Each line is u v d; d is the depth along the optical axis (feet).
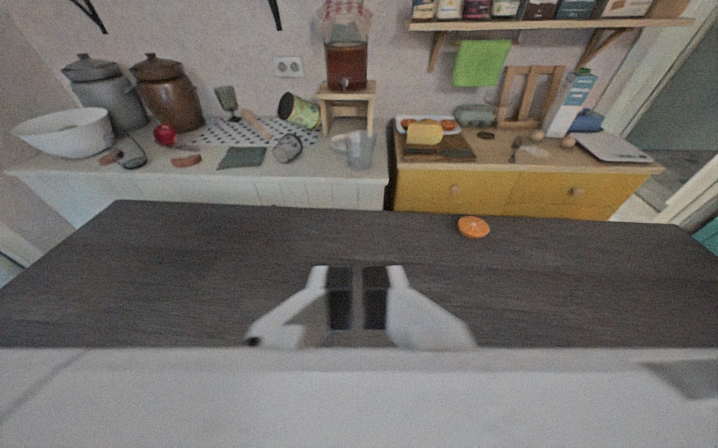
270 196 2.942
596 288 1.742
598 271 1.846
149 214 2.440
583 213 3.214
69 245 2.152
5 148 3.370
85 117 3.310
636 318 1.579
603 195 3.007
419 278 1.832
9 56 3.377
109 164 2.973
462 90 3.599
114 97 3.379
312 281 0.279
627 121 7.679
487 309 1.644
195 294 1.771
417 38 3.220
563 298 1.691
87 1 3.180
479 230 2.011
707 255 1.935
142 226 2.313
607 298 1.685
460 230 2.086
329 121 3.548
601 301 1.669
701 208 4.684
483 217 2.310
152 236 2.213
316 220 2.326
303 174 2.719
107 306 1.716
